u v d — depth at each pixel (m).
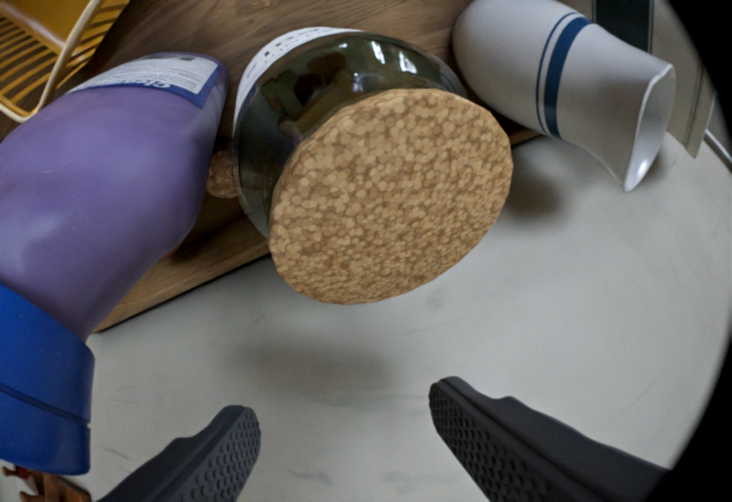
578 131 0.096
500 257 0.174
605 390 0.081
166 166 0.051
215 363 0.208
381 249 0.088
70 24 0.084
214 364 0.208
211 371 0.204
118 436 0.182
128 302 0.251
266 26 0.143
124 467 0.155
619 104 0.055
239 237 0.240
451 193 0.076
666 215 0.100
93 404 0.219
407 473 0.112
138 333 0.266
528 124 0.140
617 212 0.138
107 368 0.249
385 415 0.142
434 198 0.076
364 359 0.171
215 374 0.201
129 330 0.276
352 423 0.145
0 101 0.053
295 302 0.220
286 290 0.230
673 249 0.084
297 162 0.059
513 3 0.090
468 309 0.163
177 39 0.131
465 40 0.136
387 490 0.108
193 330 0.239
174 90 0.070
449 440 0.065
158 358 0.232
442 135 0.060
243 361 0.201
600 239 0.138
